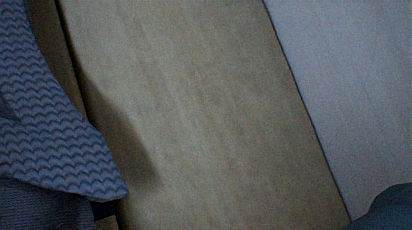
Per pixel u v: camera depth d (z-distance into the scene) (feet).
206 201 0.818
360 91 0.849
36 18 0.849
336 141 0.892
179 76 0.880
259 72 0.923
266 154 0.872
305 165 0.884
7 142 0.669
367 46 0.833
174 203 0.804
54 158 0.679
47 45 0.838
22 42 0.734
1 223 0.629
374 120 0.834
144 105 0.846
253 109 0.895
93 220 0.671
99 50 0.858
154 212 0.791
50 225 0.647
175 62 0.887
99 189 0.683
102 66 0.850
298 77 0.942
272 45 0.950
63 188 0.671
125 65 0.861
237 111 0.886
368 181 0.851
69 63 0.839
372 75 0.831
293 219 0.845
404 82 0.791
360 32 0.841
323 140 0.912
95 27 0.870
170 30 0.906
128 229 0.774
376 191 0.842
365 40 0.835
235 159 0.855
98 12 0.881
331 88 0.891
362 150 0.855
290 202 0.854
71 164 0.682
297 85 0.945
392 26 0.799
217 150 0.852
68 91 0.821
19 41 0.734
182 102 0.865
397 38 0.794
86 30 0.864
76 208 0.667
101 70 0.847
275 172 0.865
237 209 0.827
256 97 0.904
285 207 0.849
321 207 0.865
